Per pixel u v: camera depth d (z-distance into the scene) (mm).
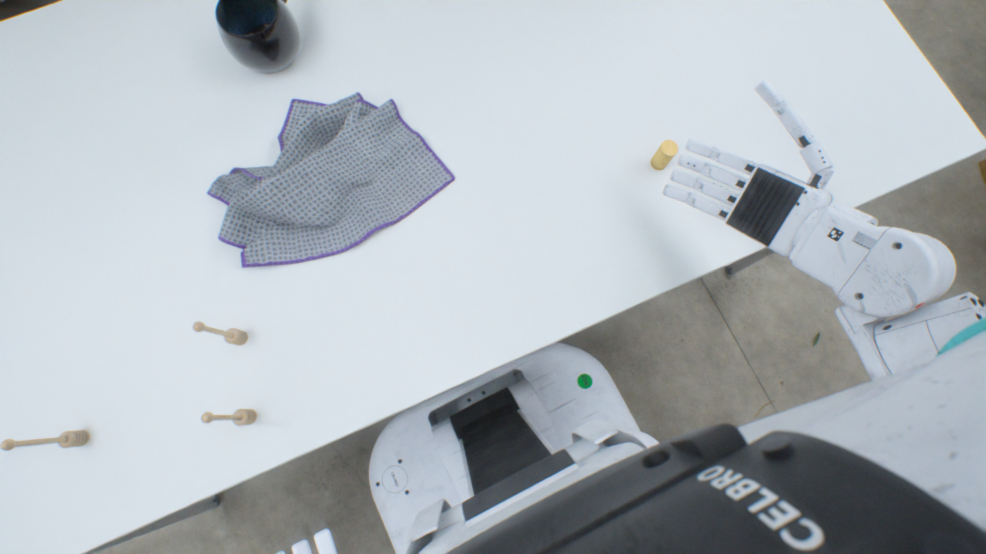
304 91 768
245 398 663
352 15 799
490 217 721
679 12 801
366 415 658
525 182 734
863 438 99
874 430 100
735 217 618
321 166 692
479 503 499
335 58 781
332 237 711
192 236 715
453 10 801
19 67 777
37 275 701
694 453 118
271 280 700
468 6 803
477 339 681
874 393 118
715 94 767
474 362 674
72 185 732
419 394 665
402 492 970
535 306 692
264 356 676
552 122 756
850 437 101
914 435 94
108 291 696
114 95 766
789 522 83
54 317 688
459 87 770
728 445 114
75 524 628
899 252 463
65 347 678
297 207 684
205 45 786
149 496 636
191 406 661
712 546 85
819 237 513
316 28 794
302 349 678
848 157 743
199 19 797
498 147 747
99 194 729
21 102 763
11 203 726
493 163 741
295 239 710
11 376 670
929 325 468
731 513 90
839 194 730
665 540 91
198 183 733
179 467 643
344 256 708
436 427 909
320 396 664
